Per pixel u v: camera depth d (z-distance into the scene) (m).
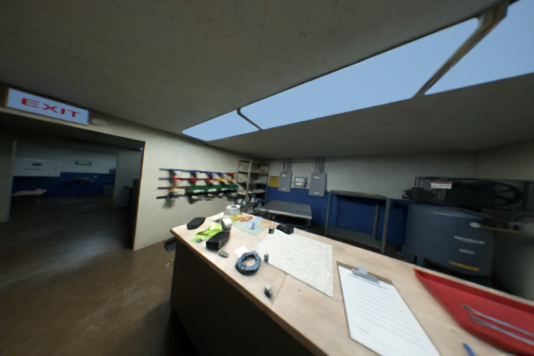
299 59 0.528
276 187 3.331
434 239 1.304
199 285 0.653
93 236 1.702
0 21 0.454
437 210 1.322
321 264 0.561
